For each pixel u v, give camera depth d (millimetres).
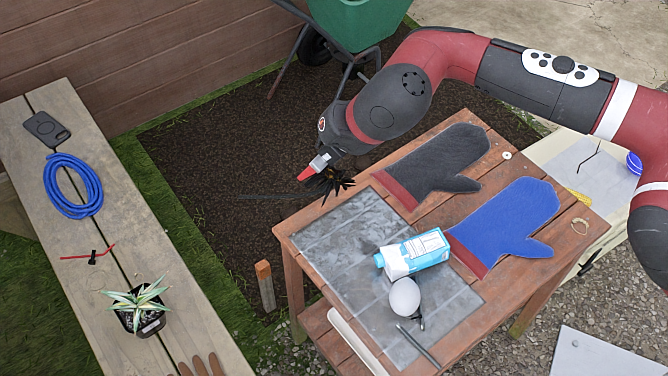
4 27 1751
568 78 806
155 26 2069
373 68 2552
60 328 1839
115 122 2261
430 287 1207
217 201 2130
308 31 2362
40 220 1559
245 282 1937
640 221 718
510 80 838
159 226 1550
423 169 1377
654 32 2704
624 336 1833
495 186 1361
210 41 2267
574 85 803
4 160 1679
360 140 888
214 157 2252
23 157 1686
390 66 819
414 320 1156
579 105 802
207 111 2395
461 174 1365
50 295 1907
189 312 1406
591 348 1793
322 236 1278
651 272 750
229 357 1341
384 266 1219
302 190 2161
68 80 1877
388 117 812
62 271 1469
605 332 1841
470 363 1778
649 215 709
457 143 1422
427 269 1230
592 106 795
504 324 1855
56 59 1926
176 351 1349
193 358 1331
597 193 1716
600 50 2628
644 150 785
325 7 1985
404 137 2317
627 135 793
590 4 2825
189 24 2151
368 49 2113
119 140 2301
